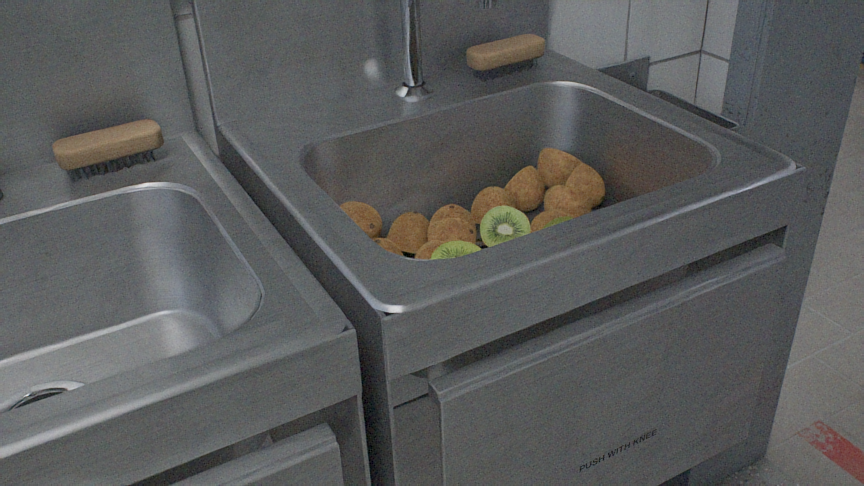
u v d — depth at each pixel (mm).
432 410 804
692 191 702
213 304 771
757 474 1568
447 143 896
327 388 571
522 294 626
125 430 504
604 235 646
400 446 804
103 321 782
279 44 852
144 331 782
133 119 812
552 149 921
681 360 735
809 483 1545
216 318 774
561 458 710
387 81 934
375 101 898
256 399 544
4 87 742
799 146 1210
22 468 481
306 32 860
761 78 1100
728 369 782
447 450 630
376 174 867
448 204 928
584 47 1073
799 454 1607
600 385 691
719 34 1144
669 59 1160
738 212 716
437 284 596
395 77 937
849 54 1171
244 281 643
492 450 658
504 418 647
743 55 1113
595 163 932
